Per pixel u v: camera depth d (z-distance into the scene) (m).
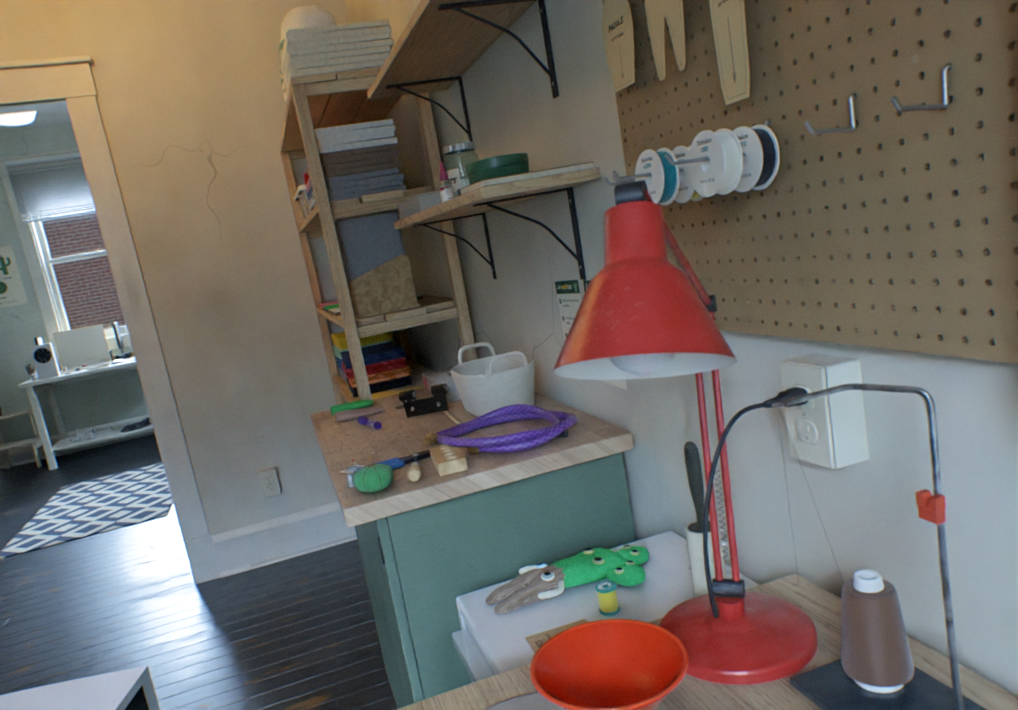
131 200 3.067
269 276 3.252
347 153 2.156
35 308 6.683
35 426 6.577
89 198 6.655
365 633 2.590
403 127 2.685
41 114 6.125
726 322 1.009
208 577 3.305
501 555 1.374
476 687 0.856
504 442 1.356
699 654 0.813
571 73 1.337
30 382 6.135
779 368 0.963
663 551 1.215
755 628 0.830
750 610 0.863
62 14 2.926
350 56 2.147
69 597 3.415
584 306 0.564
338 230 2.198
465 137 2.012
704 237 1.014
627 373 0.639
